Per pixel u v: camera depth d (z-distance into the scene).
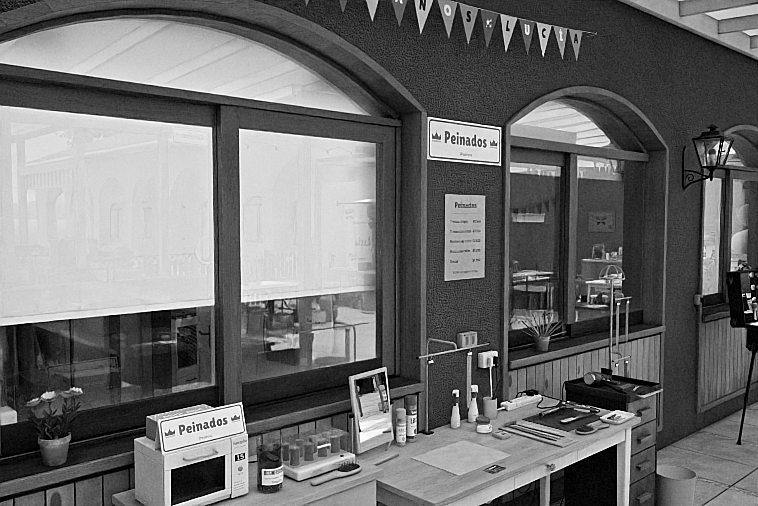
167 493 2.112
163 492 2.114
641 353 5.021
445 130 3.478
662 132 5.129
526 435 3.232
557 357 4.292
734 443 5.488
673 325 5.399
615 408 3.751
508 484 2.863
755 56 6.203
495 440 3.191
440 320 3.519
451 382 3.599
